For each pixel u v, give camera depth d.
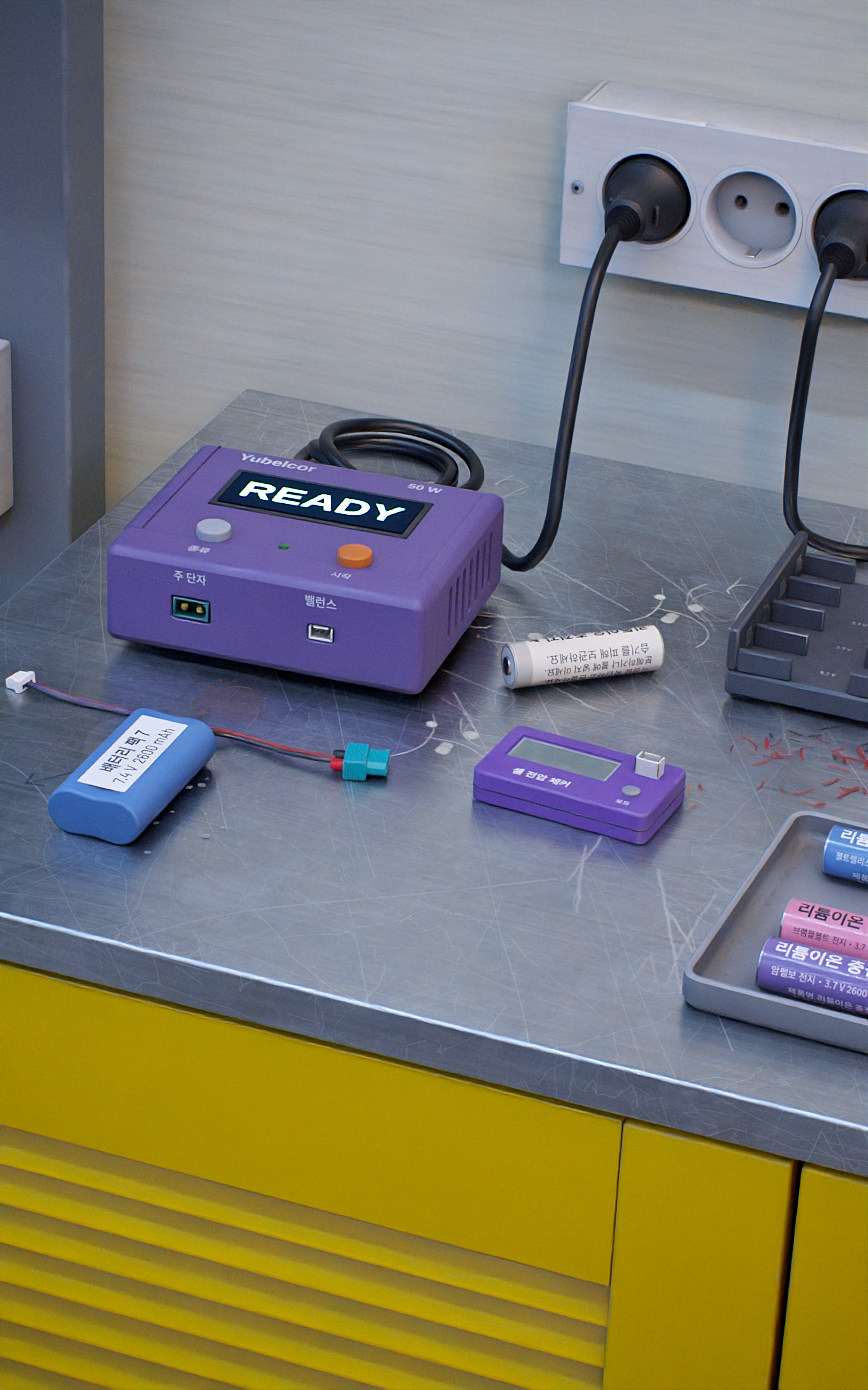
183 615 1.433
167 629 1.438
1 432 1.671
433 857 1.320
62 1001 1.283
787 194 1.538
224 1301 1.319
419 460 1.629
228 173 1.662
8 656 1.444
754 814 1.358
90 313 1.665
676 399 1.629
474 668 1.453
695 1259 1.230
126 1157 1.304
